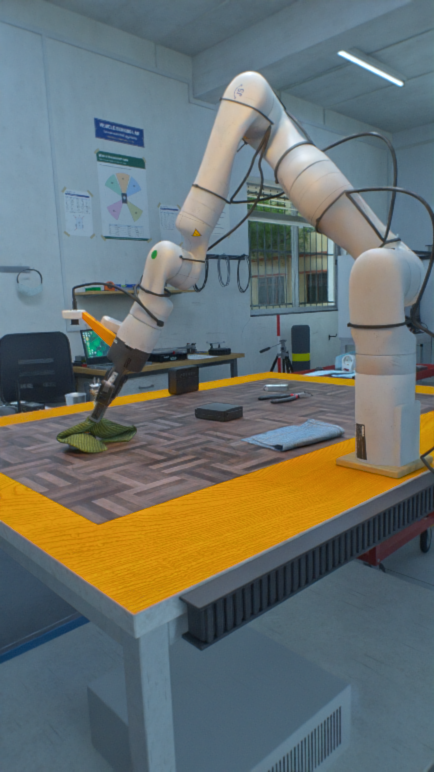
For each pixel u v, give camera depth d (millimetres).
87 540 639
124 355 1014
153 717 523
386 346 809
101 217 3806
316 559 613
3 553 1675
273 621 1563
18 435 1184
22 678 1362
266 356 5197
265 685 1101
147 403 1510
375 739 1133
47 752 1132
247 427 1176
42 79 3422
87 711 1242
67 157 3588
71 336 3728
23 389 3355
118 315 3980
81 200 3686
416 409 847
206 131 4412
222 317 4734
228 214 4669
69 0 3390
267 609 560
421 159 6236
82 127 3644
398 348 808
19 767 1097
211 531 651
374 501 734
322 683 1100
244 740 965
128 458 973
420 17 3172
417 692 1262
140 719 522
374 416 834
